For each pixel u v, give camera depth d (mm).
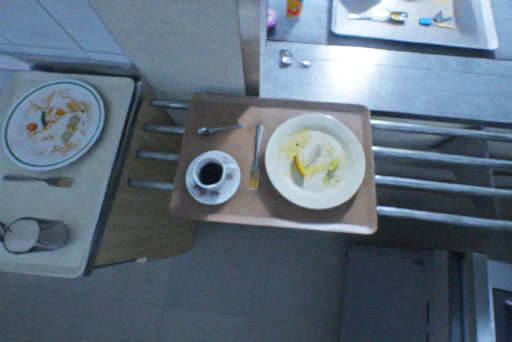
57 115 627
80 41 569
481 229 1405
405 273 765
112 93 655
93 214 557
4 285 1344
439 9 779
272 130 654
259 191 604
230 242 1399
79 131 612
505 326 531
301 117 643
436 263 606
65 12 492
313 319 1277
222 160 621
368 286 983
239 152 636
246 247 1390
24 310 1305
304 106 673
